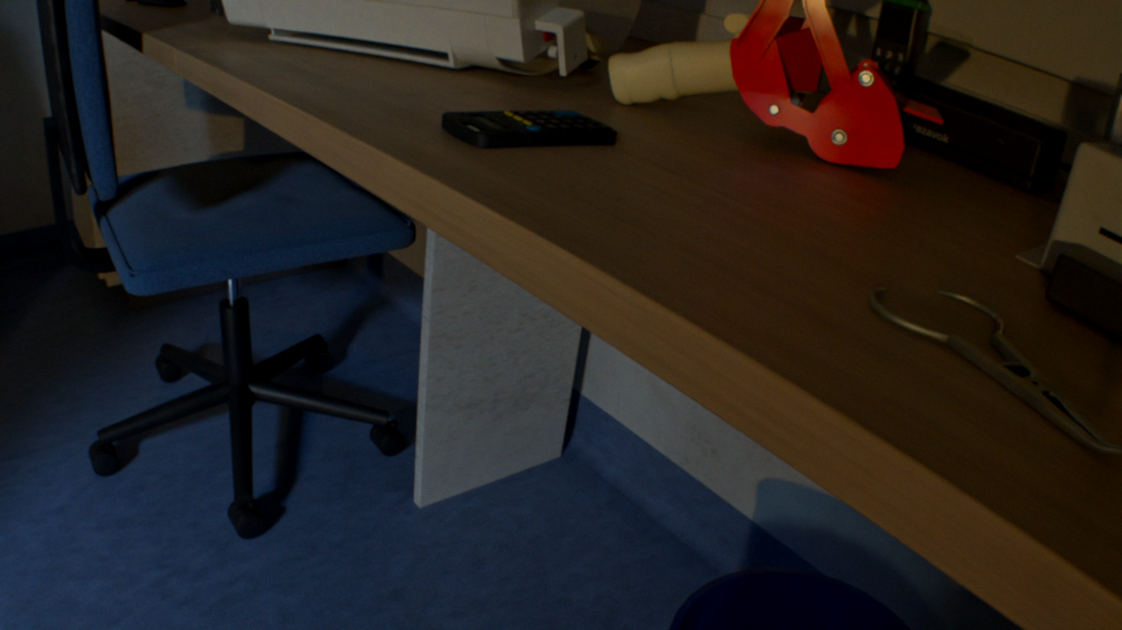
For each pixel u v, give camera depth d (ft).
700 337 0.921
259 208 3.733
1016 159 1.967
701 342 0.921
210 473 4.338
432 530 4.169
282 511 4.151
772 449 0.870
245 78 1.992
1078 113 2.204
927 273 1.209
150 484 4.182
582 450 4.904
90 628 3.251
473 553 4.053
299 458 4.560
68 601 3.359
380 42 2.517
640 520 4.409
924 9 2.175
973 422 0.802
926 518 0.722
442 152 1.456
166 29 2.938
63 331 5.495
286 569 3.789
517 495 4.495
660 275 1.046
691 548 4.237
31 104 5.826
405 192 1.387
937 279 1.192
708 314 0.958
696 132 1.873
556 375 4.469
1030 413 0.836
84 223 5.822
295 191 4.051
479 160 1.430
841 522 3.509
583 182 1.376
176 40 2.639
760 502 3.901
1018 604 0.648
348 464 4.567
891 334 0.976
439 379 3.945
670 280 1.035
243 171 4.218
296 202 3.877
